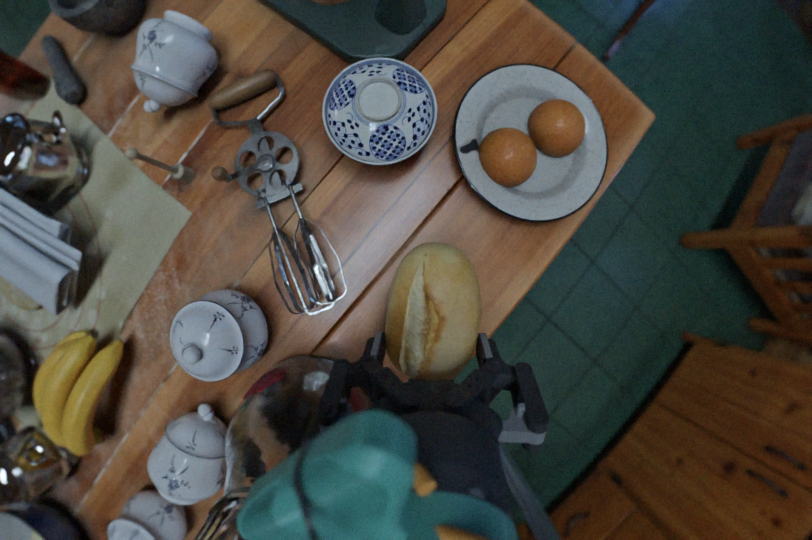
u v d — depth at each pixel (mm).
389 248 389
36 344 395
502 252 387
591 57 381
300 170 388
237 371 338
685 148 1263
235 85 362
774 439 677
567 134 345
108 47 390
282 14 374
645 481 959
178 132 390
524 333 1286
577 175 371
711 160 1262
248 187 363
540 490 1295
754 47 1246
